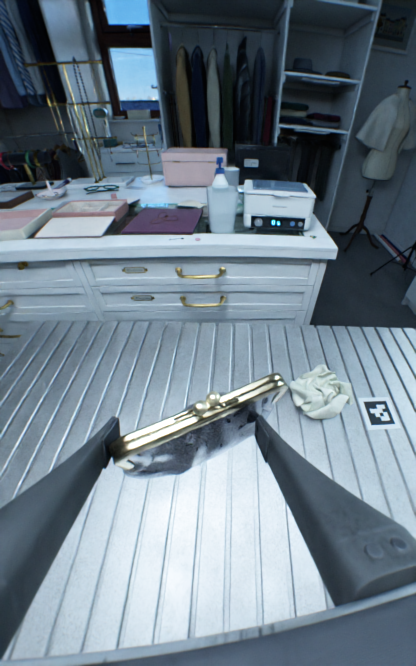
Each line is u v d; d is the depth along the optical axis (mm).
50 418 500
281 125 1832
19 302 753
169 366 620
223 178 768
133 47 1874
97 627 289
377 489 439
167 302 803
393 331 755
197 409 109
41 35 1402
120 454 105
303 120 1953
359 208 2906
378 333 749
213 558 358
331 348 691
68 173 2098
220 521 396
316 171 2591
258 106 1741
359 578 53
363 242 2933
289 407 558
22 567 51
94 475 97
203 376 605
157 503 408
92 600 310
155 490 423
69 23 1491
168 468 139
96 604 313
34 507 64
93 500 411
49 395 538
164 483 432
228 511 417
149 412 530
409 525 396
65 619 291
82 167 2386
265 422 139
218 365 631
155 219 740
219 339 693
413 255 2603
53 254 627
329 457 484
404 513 410
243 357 653
